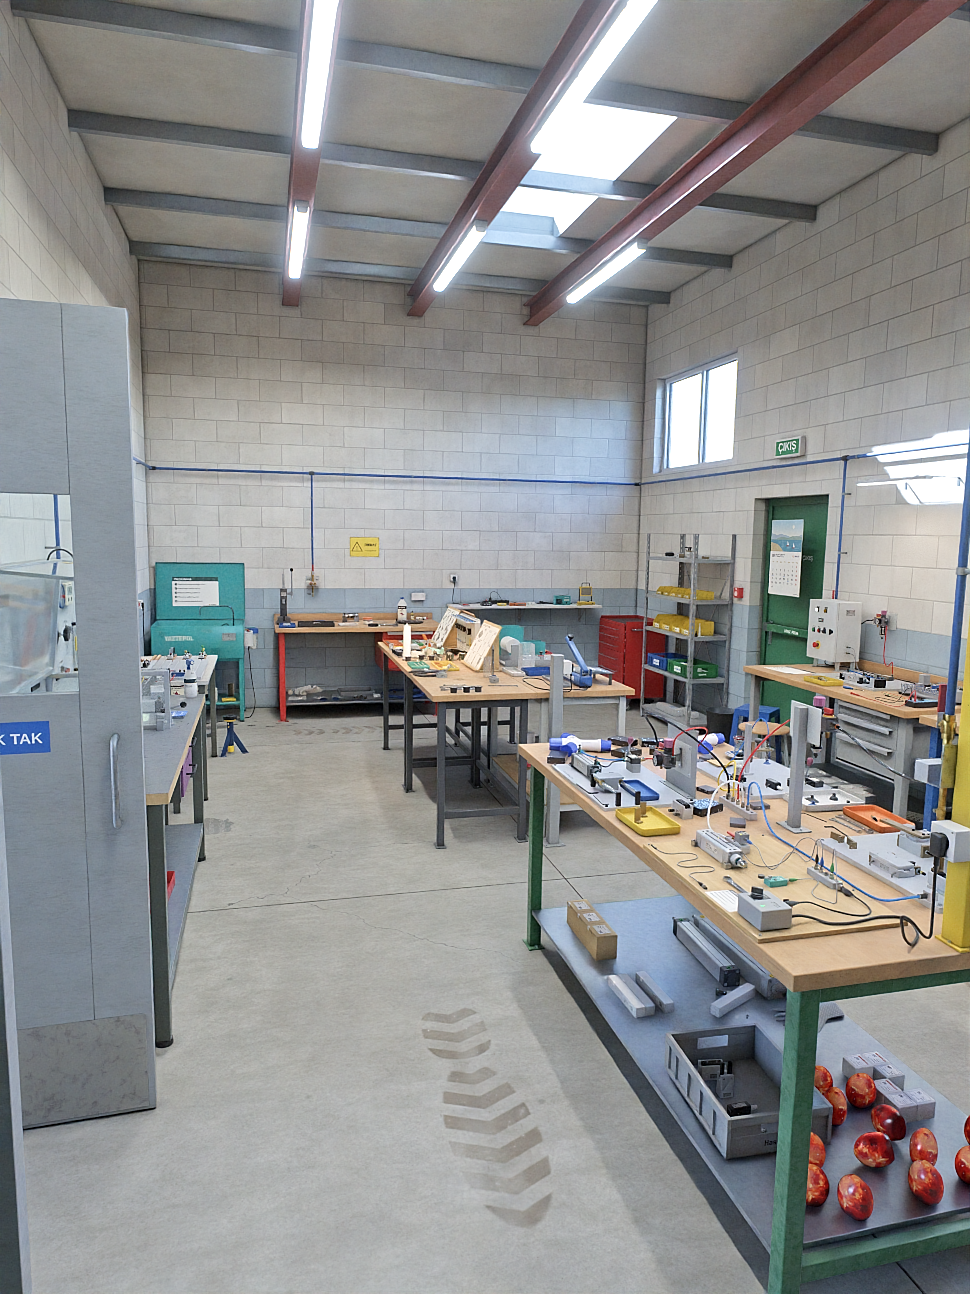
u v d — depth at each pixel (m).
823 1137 2.279
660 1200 2.313
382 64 4.365
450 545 8.961
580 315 8.994
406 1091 2.747
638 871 4.589
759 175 5.841
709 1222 2.241
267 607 8.573
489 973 3.495
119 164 5.833
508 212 7.101
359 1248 2.142
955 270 5.103
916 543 5.448
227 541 8.395
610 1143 2.527
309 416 8.438
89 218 5.672
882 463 5.734
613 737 3.704
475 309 8.711
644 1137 2.555
